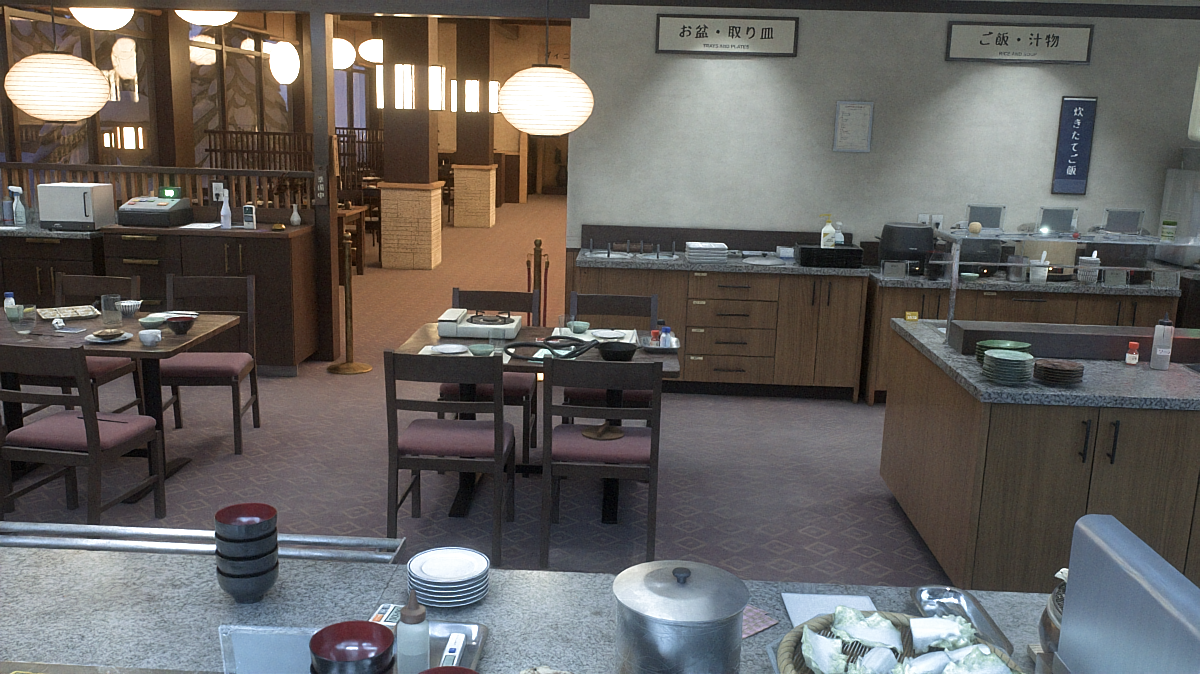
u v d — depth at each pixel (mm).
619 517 4522
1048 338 3981
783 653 1530
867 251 6844
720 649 1567
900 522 4558
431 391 6479
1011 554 3589
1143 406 3452
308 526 4326
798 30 6596
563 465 3971
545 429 3925
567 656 1817
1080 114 6615
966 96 6636
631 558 4103
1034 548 3581
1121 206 6736
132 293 5341
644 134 6770
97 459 3906
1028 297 6255
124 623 1888
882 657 1500
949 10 6532
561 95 4173
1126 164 6680
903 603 2057
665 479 5016
